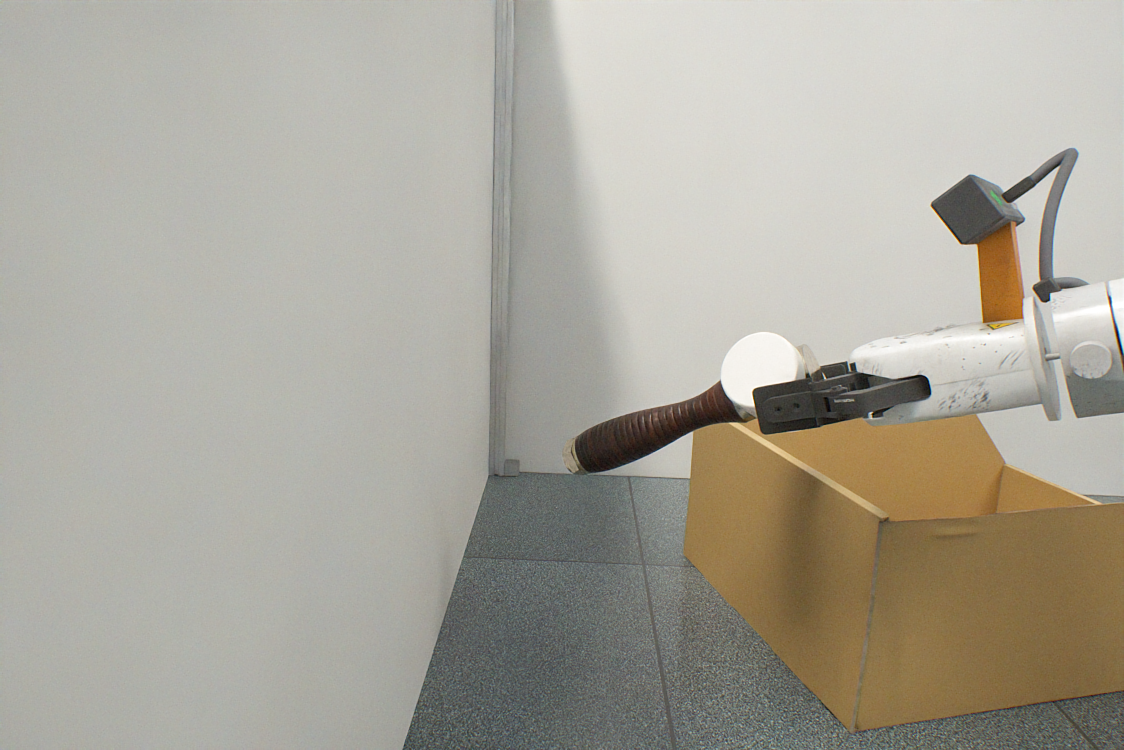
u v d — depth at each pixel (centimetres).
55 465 17.0
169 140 21.2
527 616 74.0
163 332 21.3
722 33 98.6
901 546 56.6
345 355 38.4
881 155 101.1
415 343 55.3
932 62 98.6
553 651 68.6
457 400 76.8
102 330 18.5
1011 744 58.8
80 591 18.1
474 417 90.9
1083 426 107.7
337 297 36.7
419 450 58.3
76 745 18.1
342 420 38.3
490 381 106.7
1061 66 98.3
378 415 45.4
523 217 103.9
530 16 98.8
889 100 99.7
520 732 58.3
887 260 103.8
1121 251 102.7
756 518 72.3
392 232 47.1
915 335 53.3
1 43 15.0
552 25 98.9
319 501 35.2
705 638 71.4
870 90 99.5
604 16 98.5
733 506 76.6
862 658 58.1
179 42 21.5
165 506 21.7
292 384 31.2
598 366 107.8
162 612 21.8
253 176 26.8
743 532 74.8
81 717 18.3
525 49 99.6
